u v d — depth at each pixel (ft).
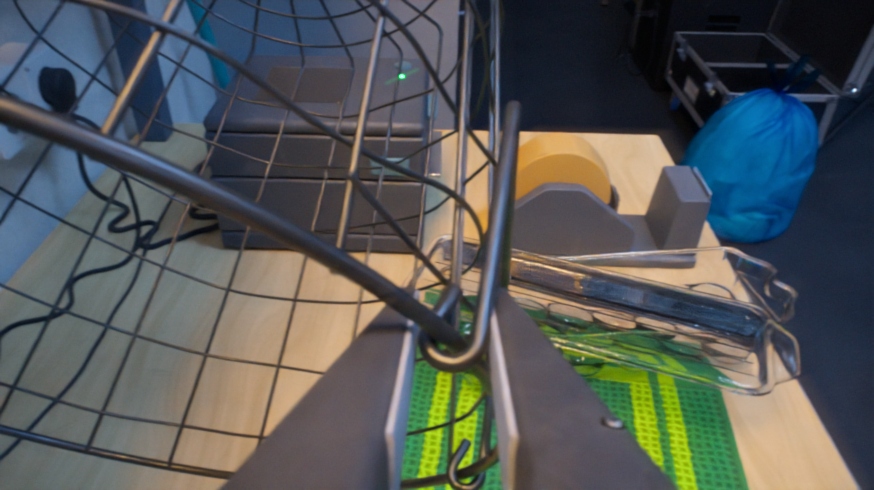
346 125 2.223
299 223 2.451
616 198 2.617
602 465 0.287
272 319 2.227
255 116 2.241
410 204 2.391
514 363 0.398
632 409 1.924
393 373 0.387
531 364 0.395
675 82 10.255
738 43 10.352
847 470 1.784
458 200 0.561
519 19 14.526
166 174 0.345
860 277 7.206
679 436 1.848
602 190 2.386
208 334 2.164
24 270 2.422
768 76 9.438
